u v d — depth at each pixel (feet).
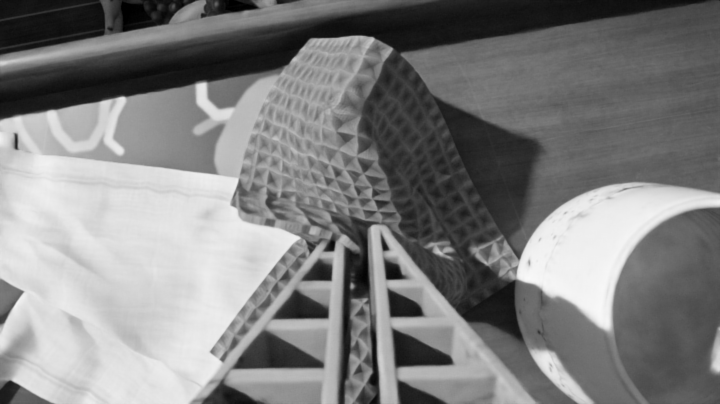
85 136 0.840
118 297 0.763
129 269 0.773
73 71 0.785
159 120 0.843
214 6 2.817
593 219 0.613
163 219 0.794
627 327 0.797
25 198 0.769
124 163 0.836
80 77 0.812
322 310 0.339
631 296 0.803
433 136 0.762
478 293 0.824
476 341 0.276
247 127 0.843
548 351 0.641
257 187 0.804
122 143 0.839
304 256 0.773
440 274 0.607
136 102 0.845
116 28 3.260
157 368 0.804
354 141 0.618
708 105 0.864
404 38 0.869
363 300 0.793
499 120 0.858
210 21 0.768
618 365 0.522
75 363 0.788
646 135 0.858
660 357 0.769
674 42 0.873
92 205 0.777
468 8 0.825
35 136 0.839
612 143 0.857
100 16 3.372
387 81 0.632
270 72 0.852
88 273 0.750
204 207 0.815
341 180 0.689
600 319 0.532
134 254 0.778
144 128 0.842
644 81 0.866
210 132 0.842
